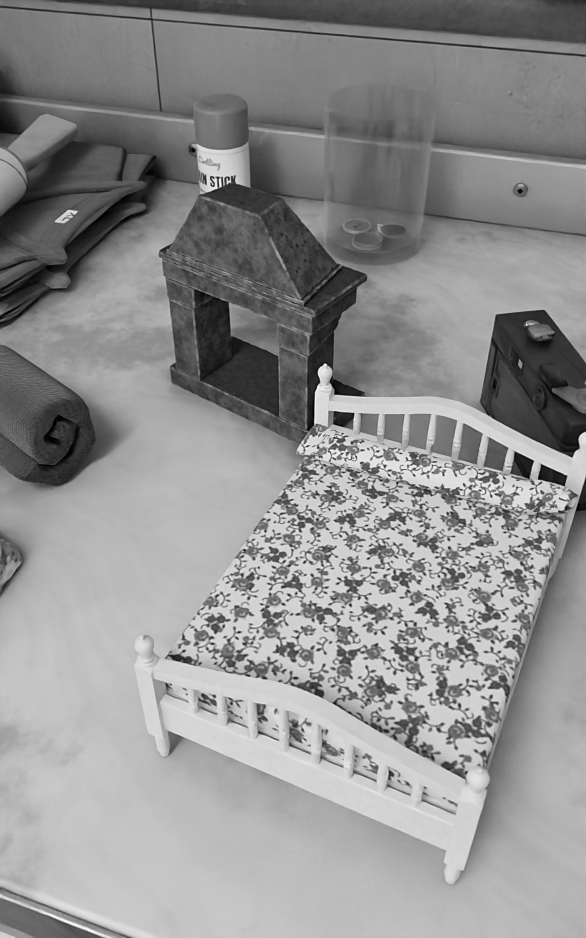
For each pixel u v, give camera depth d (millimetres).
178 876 330
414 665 335
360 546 383
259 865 333
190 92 784
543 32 654
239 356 573
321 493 410
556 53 668
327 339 495
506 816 347
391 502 404
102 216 757
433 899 323
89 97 820
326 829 343
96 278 685
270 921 317
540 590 365
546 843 338
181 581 443
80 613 428
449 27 674
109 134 818
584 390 449
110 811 350
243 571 373
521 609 355
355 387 570
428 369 585
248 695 304
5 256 650
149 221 762
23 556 457
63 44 795
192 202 791
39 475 483
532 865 332
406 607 356
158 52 770
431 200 755
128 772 363
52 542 465
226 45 746
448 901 322
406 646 341
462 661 336
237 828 344
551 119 697
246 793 355
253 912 320
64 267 681
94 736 376
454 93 709
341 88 737
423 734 312
